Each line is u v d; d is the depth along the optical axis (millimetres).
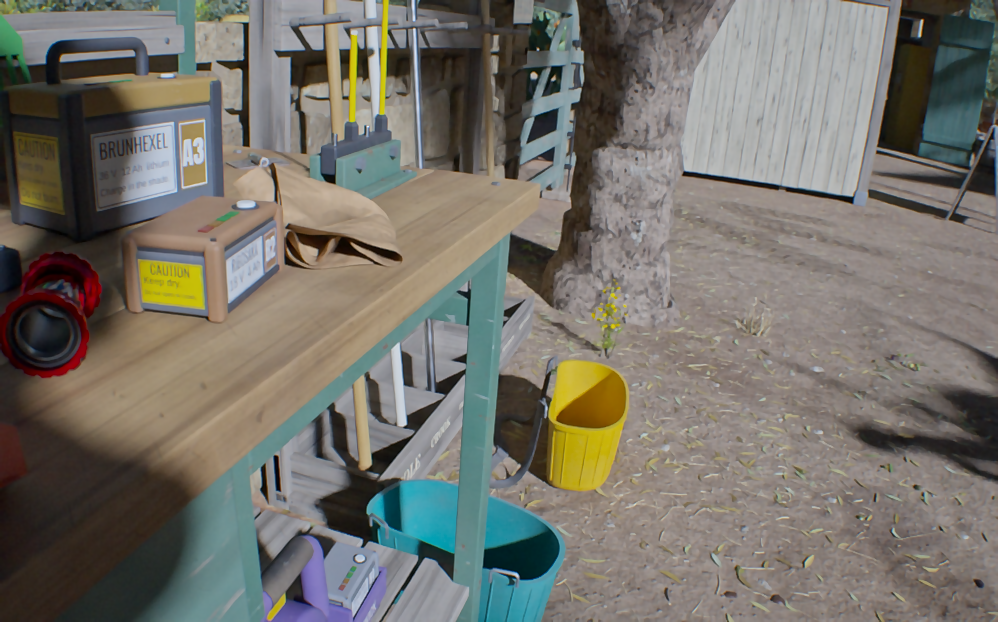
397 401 1801
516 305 2615
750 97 5827
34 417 340
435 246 667
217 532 423
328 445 1784
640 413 2176
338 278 568
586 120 2739
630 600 1426
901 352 2779
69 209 597
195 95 694
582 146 2786
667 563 1538
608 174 2702
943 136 9570
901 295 3483
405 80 2049
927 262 4171
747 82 5667
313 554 875
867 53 5303
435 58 2233
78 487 293
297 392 437
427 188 896
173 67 1003
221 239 457
